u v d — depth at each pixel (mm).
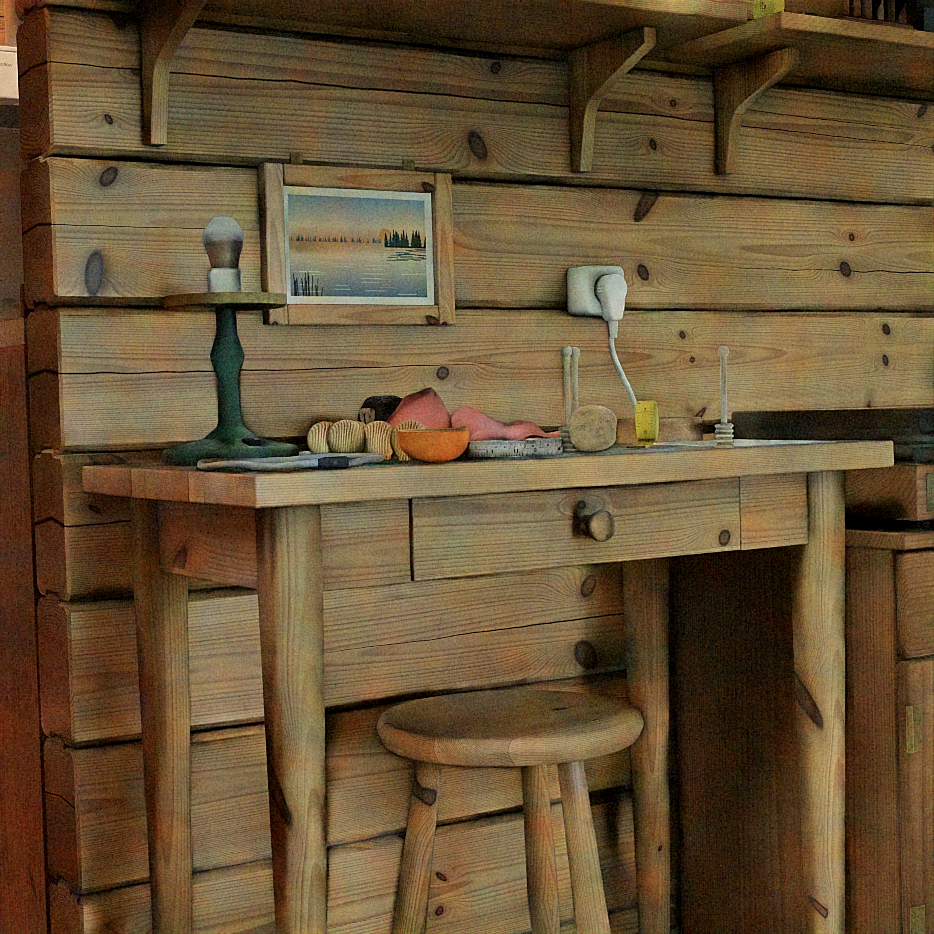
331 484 1477
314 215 1969
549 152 2166
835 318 2454
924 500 1940
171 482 1592
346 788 2015
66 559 1822
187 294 1708
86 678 1833
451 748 1701
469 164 2098
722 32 2167
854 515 2020
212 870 1932
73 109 1815
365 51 2013
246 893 1944
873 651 1963
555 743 1694
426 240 2055
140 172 1859
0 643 2033
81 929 1837
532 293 2154
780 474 1845
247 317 1933
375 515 1563
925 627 1937
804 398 2422
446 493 1544
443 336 2081
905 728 1930
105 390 1840
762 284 2373
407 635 2059
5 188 4282
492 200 2118
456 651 2098
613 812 2240
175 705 1781
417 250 2048
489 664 2126
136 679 1865
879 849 1969
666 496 1753
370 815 2033
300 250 1960
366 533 1558
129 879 1864
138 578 1785
